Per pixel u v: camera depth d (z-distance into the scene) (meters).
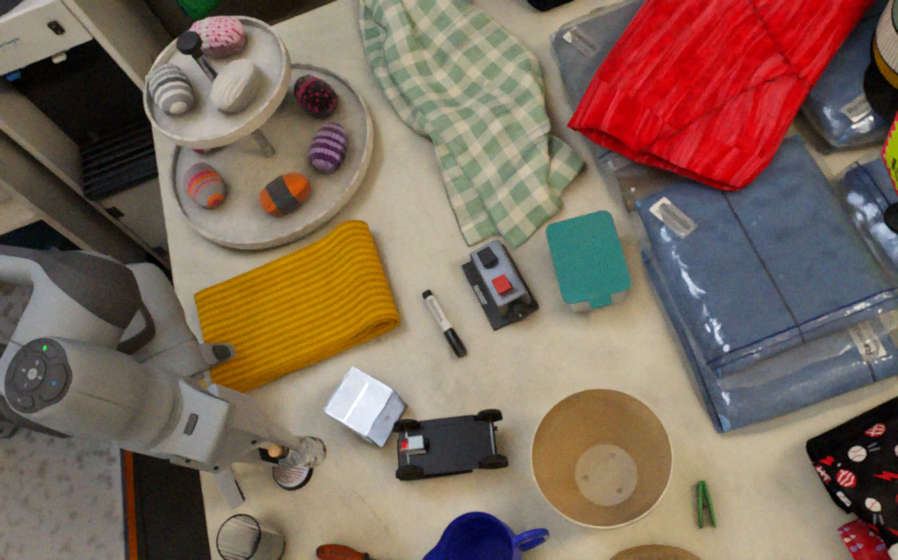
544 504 1.180
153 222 2.174
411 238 1.410
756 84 1.255
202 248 1.494
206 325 1.382
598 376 1.241
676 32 1.302
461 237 1.390
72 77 1.878
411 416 1.277
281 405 1.332
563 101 1.461
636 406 1.117
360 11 1.619
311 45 1.644
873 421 1.073
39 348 0.763
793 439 1.145
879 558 0.988
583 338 1.271
